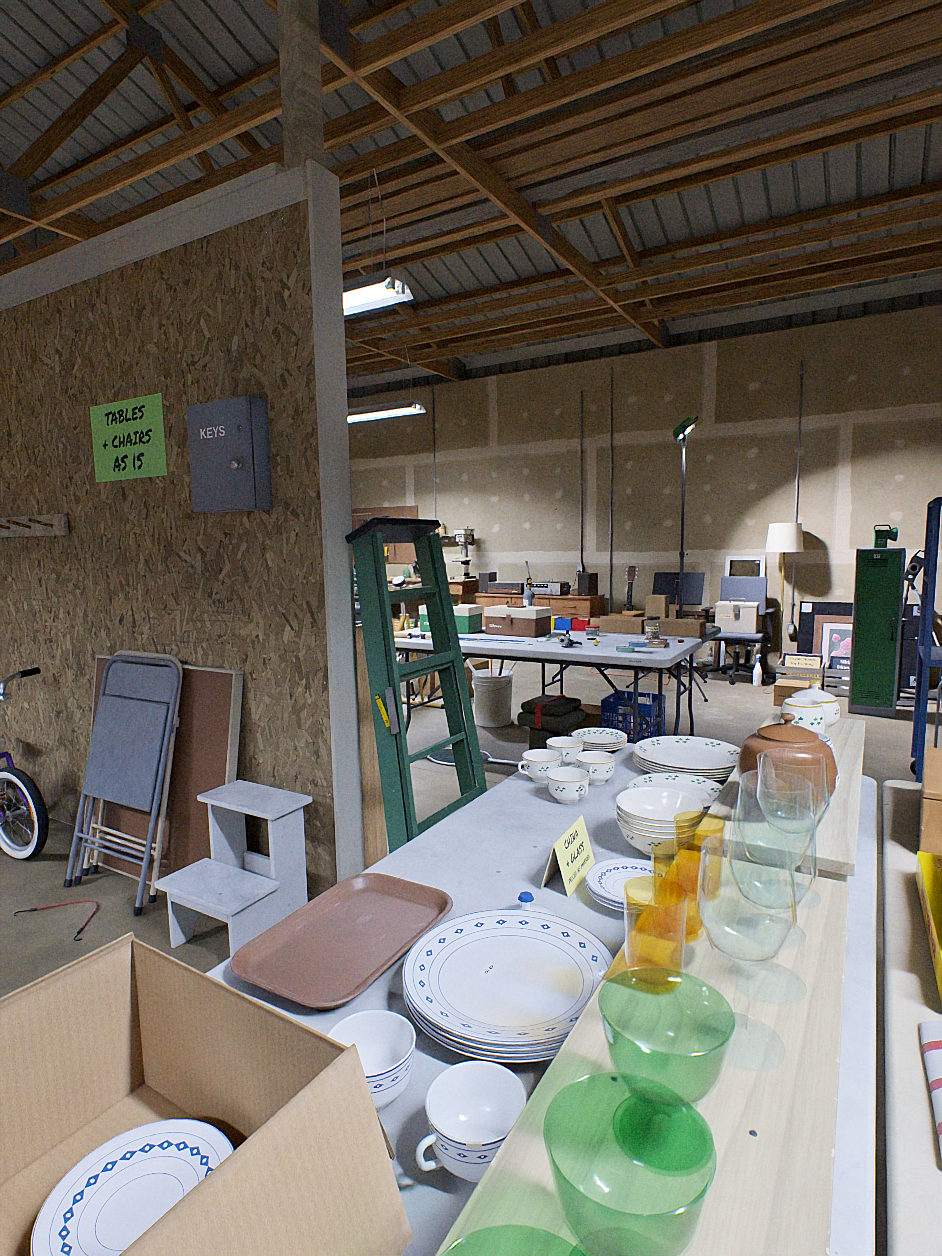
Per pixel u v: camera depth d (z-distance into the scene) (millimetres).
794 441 6309
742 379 6472
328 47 2635
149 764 2499
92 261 2625
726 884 820
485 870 1160
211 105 4945
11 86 5277
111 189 3634
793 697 1512
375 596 2238
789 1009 600
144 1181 574
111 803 2777
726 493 6661
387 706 2220
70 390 2825
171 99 4673
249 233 2227
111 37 4642
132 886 2637
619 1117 490
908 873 1126
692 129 3421
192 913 2277
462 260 6451
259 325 2251
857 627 4982
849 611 6190
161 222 2405
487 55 2788
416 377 8472
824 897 787
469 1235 408
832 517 6223
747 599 6461
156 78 4598
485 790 2600
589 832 1306
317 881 2413
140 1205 553
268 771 2478
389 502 8730
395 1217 509
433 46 4466
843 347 6029
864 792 1489
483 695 4832
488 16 2485
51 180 6114
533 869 1161
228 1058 619
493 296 6897
